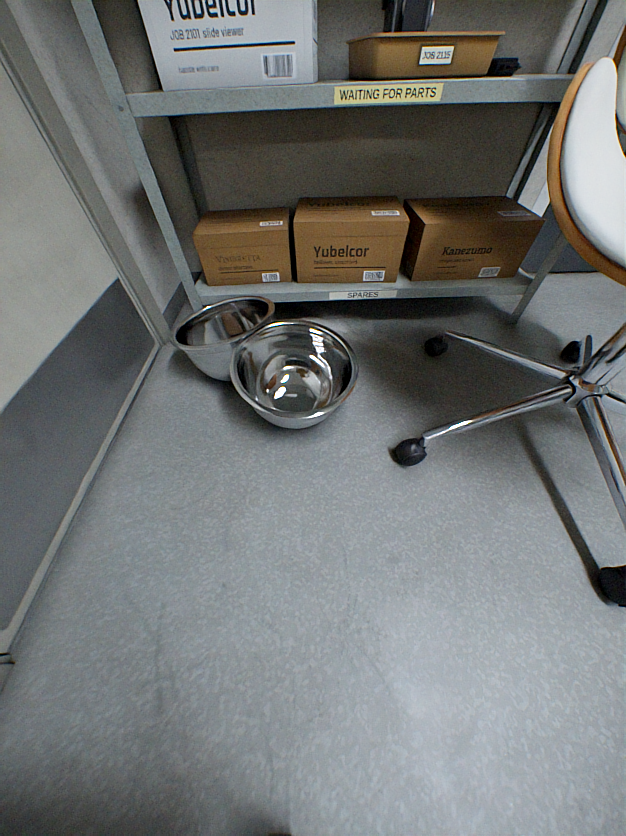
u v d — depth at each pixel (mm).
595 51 638
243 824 310
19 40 427
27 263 454
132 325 722
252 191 853
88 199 569
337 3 586
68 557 493
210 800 321
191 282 762
